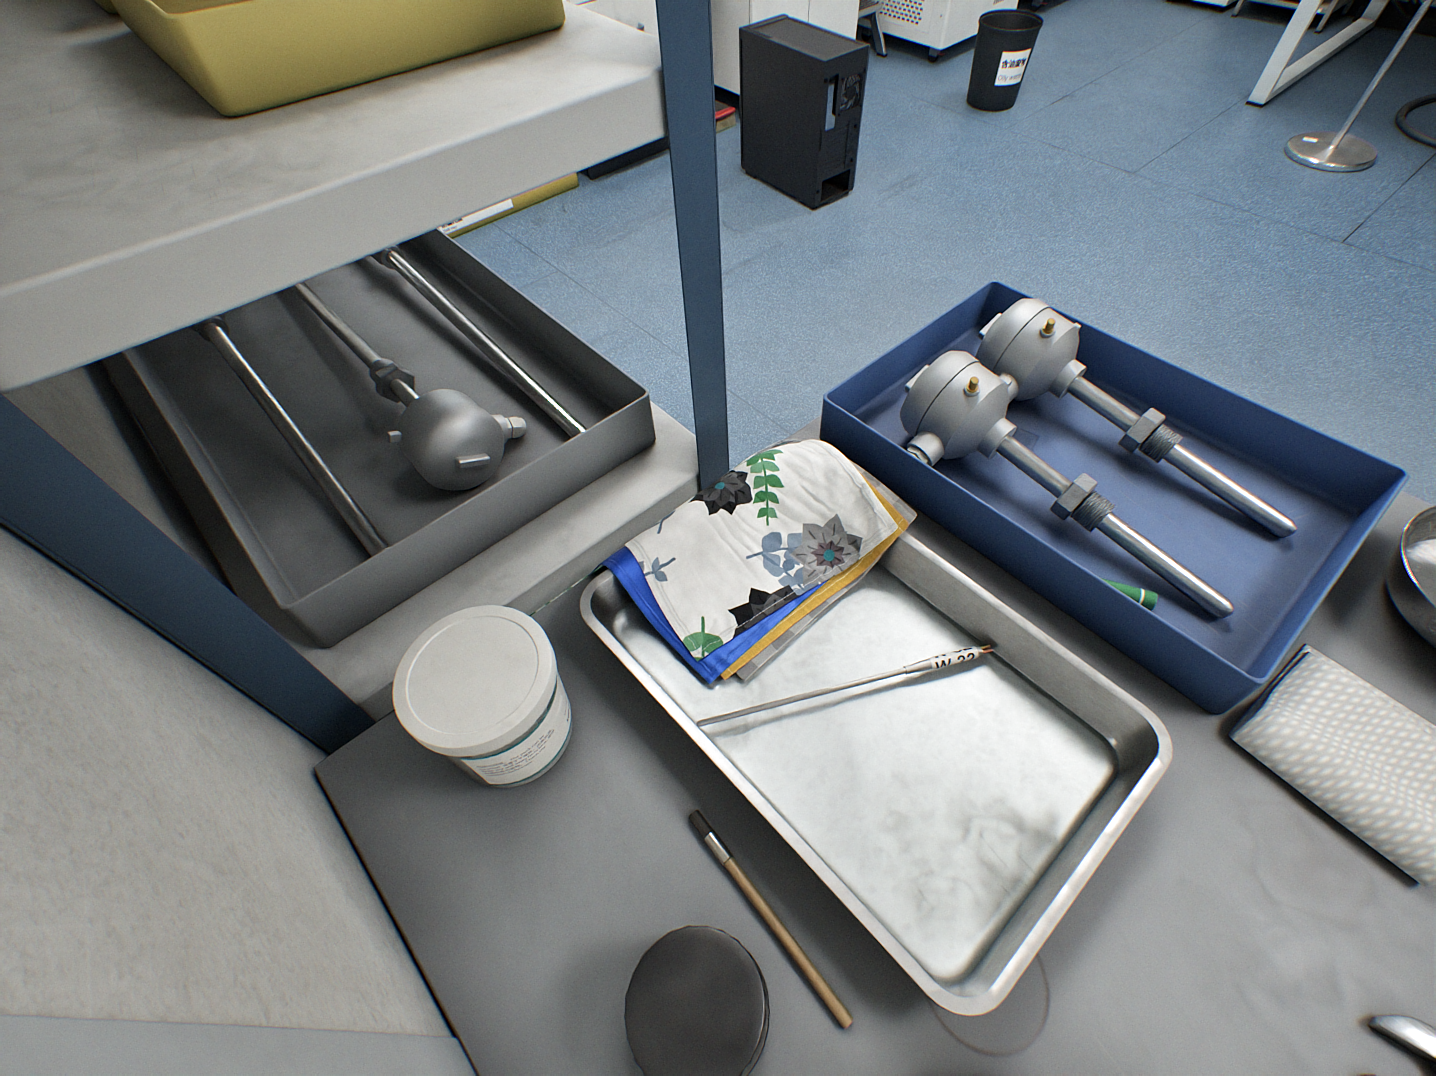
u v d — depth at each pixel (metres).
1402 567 0.470
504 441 0.632
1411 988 0.356
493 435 0.586
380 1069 0.261
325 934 0.300
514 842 0.406
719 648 0.472
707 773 0.429
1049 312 0.577
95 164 0.309
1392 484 0.510
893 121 2.992
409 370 0.720
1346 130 2.613
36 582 0.284
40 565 0.297
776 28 2.345
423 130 0.328
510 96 0.351
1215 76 3.184
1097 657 0.471
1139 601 0.481
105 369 0.775
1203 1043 0.343
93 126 0.333
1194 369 1.948
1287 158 2.687
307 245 0.305
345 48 0.348
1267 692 0.452
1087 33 3.568
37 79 0.368
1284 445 0.551
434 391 0.582
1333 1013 0.350
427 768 0.435
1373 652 0.469
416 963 0.377
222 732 0.349
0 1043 0.138
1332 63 3.219
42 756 0.211
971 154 2.786
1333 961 0.363
